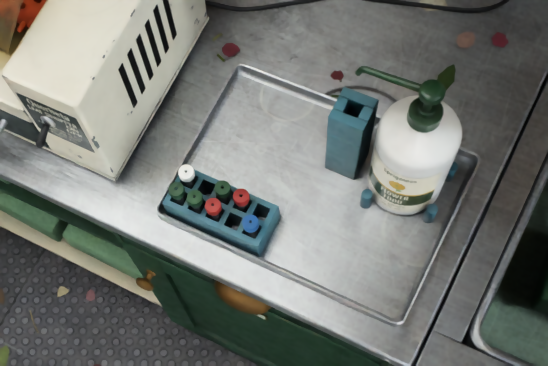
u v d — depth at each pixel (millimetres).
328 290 1032
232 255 1091
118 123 1060
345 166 1062
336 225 1074
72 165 1174
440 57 1128
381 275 1044
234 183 1118
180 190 1044
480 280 1024
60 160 1180
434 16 1149
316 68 1155
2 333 2049
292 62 1165
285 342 1456
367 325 1031
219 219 1105
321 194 1091
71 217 1586
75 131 1017
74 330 2019
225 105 1157
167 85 1158
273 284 1069
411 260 1043
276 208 1045
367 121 952
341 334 1035
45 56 961
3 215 2020
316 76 1151
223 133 1144
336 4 1182
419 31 1146
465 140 1085
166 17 1053
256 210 1065
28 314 2053
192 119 1164
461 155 1071
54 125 1031
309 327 1207
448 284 1031
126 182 1151
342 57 1154
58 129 1047
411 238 1052
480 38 1126
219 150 1137
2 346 2038
